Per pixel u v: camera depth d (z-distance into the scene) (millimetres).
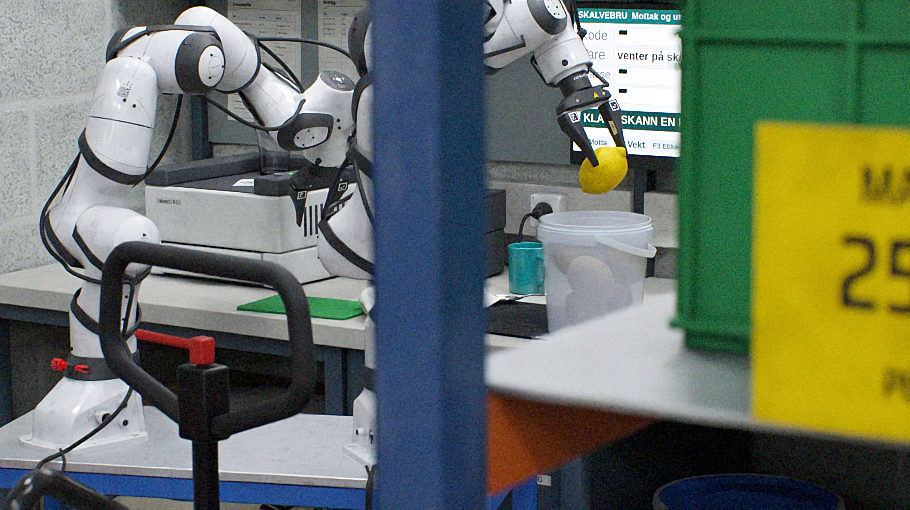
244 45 3505
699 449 3943
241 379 4551
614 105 3539
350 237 3165
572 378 1061
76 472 3203
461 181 1011
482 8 1014
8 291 4075
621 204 4096
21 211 4271
